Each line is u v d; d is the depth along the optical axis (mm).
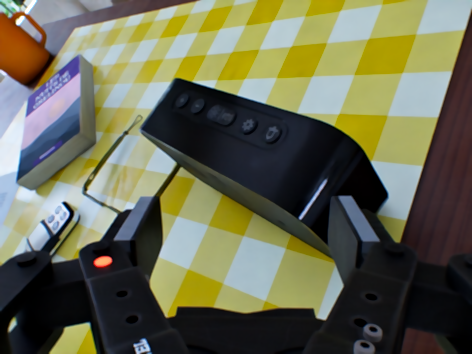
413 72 274
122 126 451
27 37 669
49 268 108
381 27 310
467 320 102
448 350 105
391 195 240
